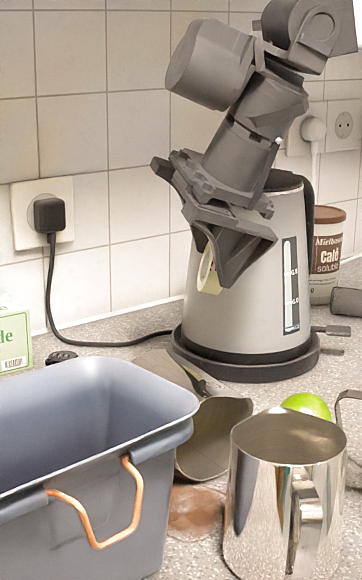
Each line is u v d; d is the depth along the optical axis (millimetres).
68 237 1020
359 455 760
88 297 1076
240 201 737
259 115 702
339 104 1259
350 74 1271
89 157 1018
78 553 527
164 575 593
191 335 940
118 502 536
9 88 926
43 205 958
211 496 693
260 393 885
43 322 1043
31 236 986
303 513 511
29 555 496
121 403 612
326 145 1266
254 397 875
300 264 910
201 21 675
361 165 1346
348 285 1241
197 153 773
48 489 474
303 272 919
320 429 607
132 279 1113
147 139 1065
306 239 929
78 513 510
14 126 943
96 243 1060
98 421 630
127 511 547
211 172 736
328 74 1241
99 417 629
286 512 550
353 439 789
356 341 1028
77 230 1037
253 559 570
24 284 1010
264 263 883
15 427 581
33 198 974
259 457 631
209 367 913
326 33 679
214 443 755
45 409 597
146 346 1007
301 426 617
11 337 915
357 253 1398
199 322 923
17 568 492
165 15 1029
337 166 1310
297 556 528
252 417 607
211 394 689
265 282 888
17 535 481
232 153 722
